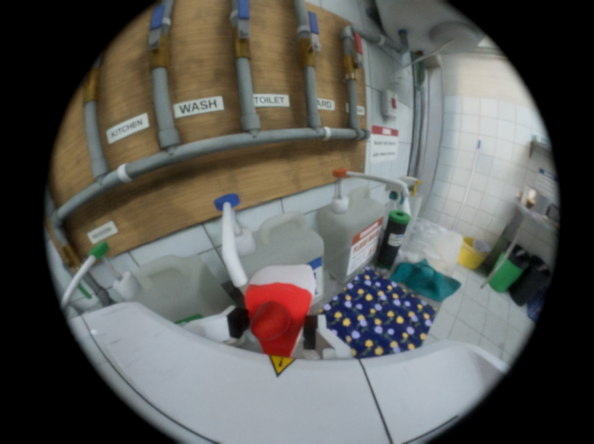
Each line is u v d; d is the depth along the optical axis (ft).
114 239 0.509
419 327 0.756
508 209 2.011
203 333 0.186
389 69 1.198
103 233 0.445
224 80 0.584
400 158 2.035
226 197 0.601
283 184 1.068
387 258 1.288
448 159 3.586
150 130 0.484
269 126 0.843
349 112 1.012
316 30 0.489
